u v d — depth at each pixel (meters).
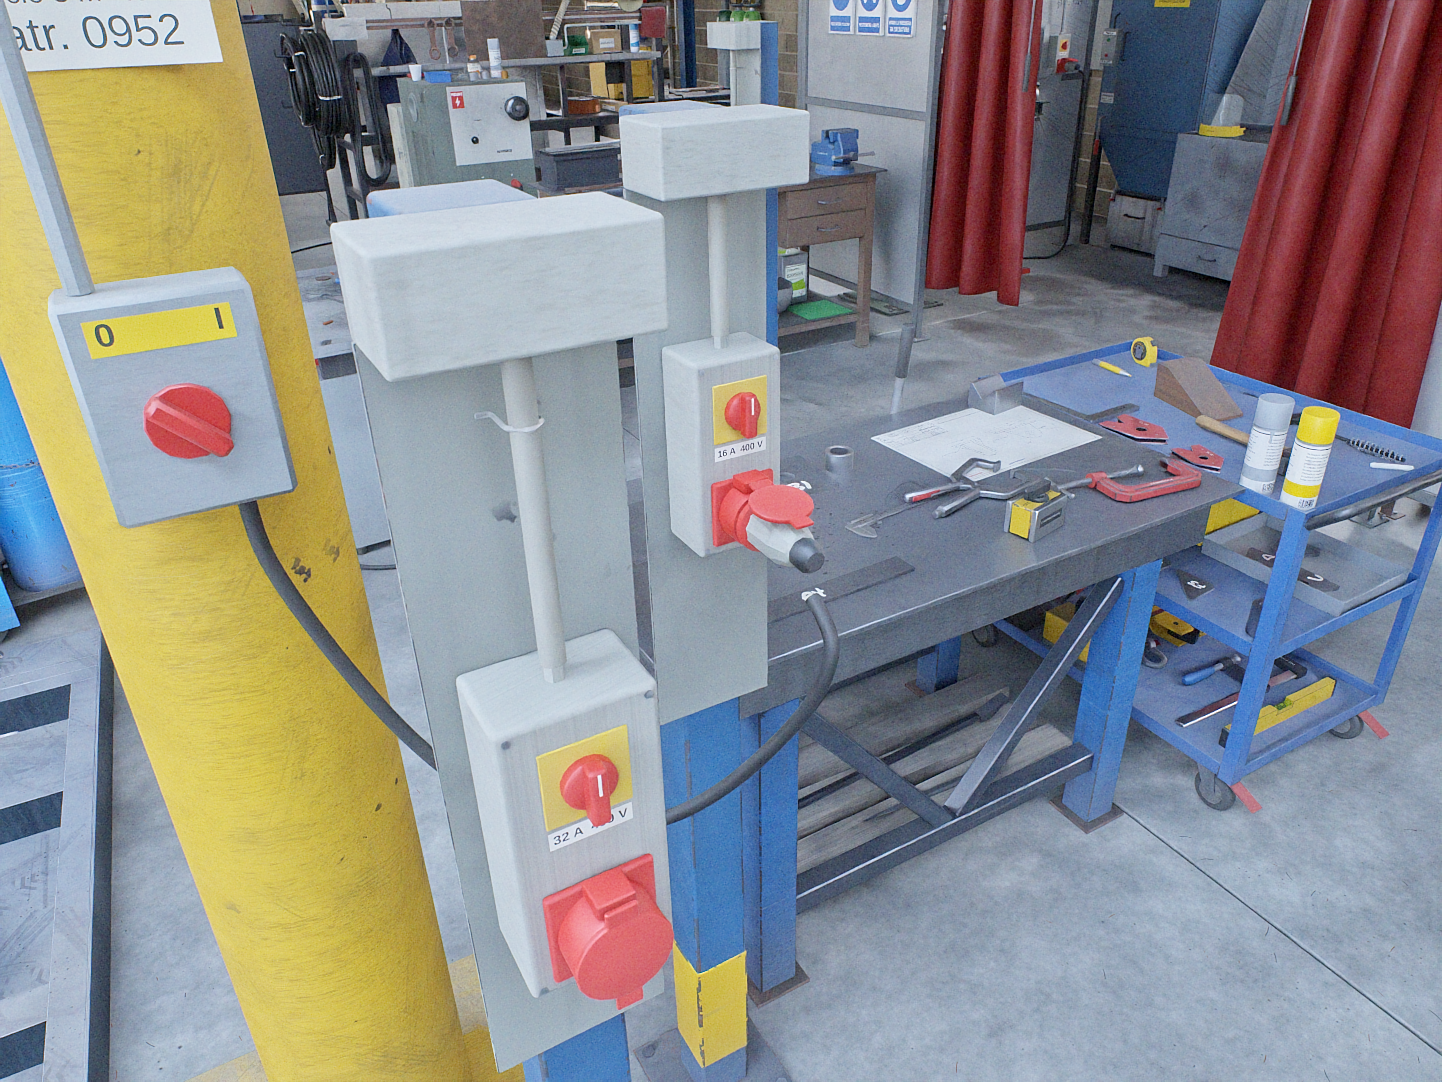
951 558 1.837
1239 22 6.242
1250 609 2.338
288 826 1.182
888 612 1.686
